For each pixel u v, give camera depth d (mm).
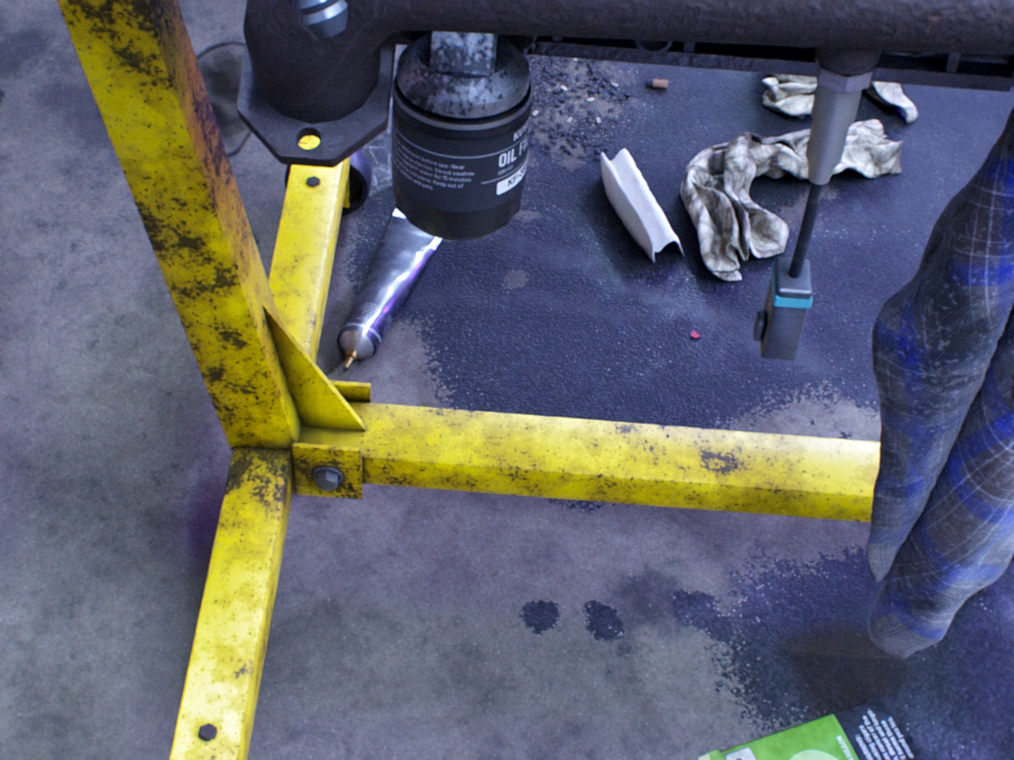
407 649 1484
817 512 1476
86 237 1784
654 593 1535
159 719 1427
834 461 1478
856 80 725
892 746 1445
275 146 765
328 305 1740
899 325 1099
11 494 1567
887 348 1108
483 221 958
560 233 1825
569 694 1463
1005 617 1538
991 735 1459
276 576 1411
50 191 1825
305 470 1460
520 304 1755
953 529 1200
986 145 1954
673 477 1457
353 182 1789
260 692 1449
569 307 1756
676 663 1489
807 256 1823
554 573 1543
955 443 1172
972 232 1038
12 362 1669
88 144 1876
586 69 2003
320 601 1510
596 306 1759
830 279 1802
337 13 595
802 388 1702
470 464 1456
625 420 1663
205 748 1269
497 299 1758
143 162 1211
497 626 1503
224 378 1386
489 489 1477
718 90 1992
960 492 1180
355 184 1791
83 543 1537
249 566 1375
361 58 730
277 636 1485
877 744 1445
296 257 1601
